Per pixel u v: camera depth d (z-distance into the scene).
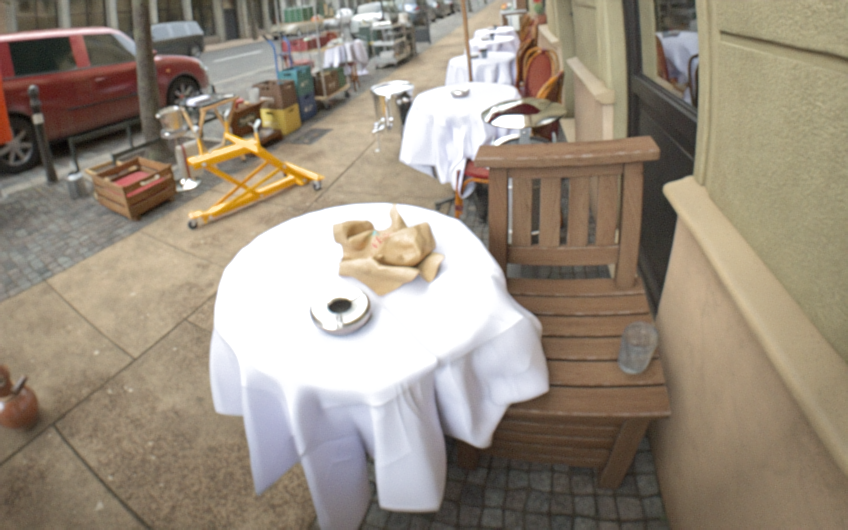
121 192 1.973
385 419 0.358
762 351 0.243
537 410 0.442
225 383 0.500
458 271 0.649
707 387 0.330
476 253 0.696
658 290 0.911
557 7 3.266
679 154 0.934
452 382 0.425
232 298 0.593
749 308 0.278
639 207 0.757
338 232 0.744
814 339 0.173
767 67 0.405
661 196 1.049
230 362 0.501
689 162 0.855
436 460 0.349
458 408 0.415
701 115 0.643
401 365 0.420
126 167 2.417
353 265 0.643
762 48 0.428
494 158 0.920
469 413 0.403
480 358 0.467
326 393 0.385
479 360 0.467
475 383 0.466
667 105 1.023
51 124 2.997
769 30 0.399
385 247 0.695
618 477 0.350
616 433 0.382
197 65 5.293
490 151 0.967
